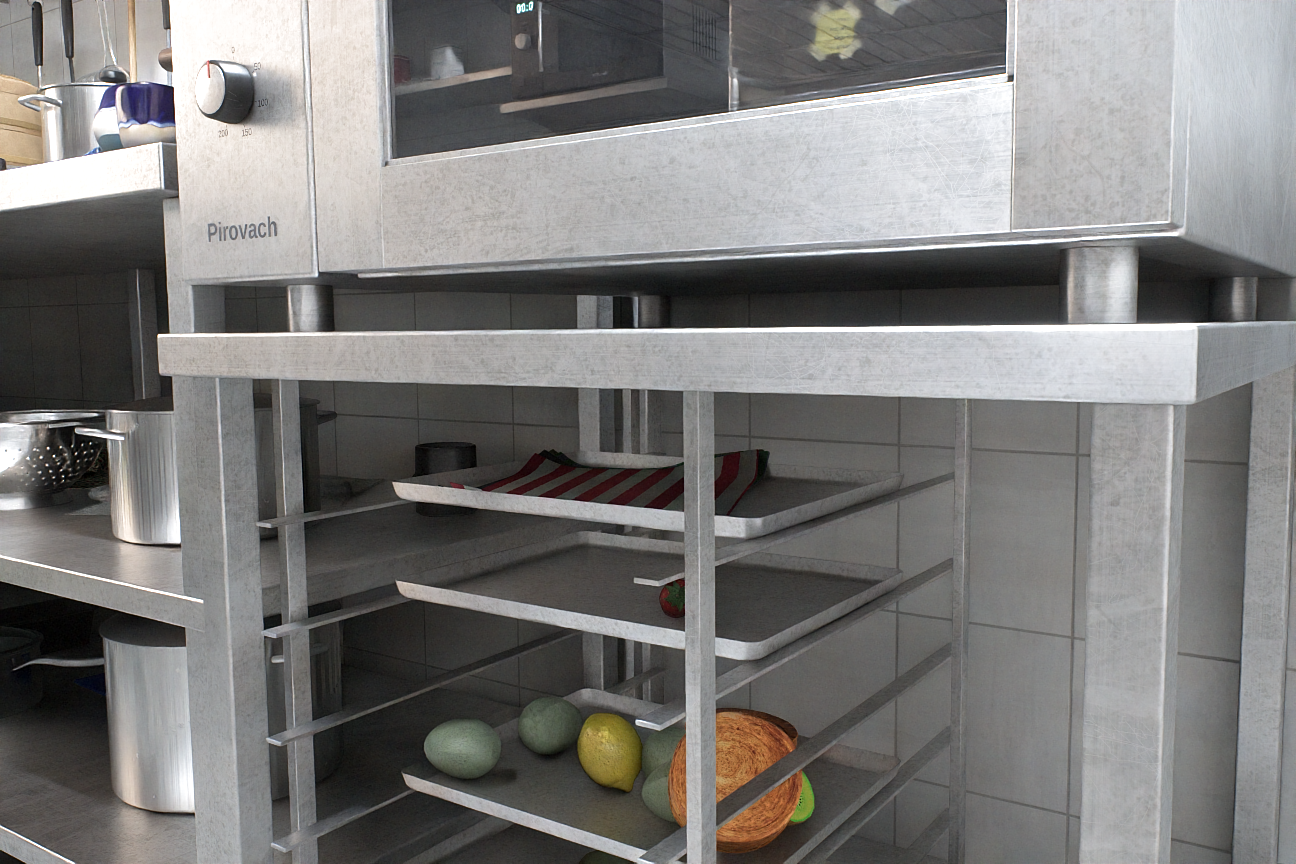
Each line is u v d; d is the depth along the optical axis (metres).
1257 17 0.695
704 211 0.622
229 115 0.836
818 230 0.583
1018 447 1.214
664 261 0.688
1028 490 1.211
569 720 1.140
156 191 0.935
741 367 0.598
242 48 0.843
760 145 0.598
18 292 2.434
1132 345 0.485
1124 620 0.517
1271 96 0.777
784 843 0.951
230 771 0.943
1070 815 1.215
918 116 0.547
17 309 2.443
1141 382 0.484
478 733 1.078
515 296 1.611
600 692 1.305
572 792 1.061
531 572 1.155
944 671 1.284
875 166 0.562
